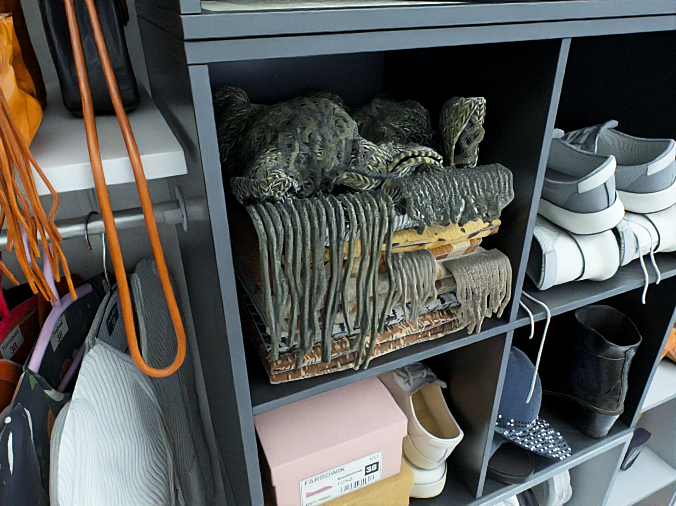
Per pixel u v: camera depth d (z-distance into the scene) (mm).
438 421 804
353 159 467
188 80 347
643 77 749
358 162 460
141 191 388
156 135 440
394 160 472
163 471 677
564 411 941
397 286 509
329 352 495
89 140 374
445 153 554
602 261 663
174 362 473
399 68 729
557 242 667
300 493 627
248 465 534
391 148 494
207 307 558
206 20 329
